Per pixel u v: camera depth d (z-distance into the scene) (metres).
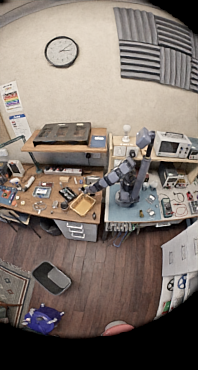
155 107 0.880
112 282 1.043
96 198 1.145
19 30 0.580
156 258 1.135
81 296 0.948
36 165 1.406
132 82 0.798
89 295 0.949
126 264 1.187
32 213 1.094
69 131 0.997
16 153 1.533
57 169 1.403
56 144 1.004
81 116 1.082
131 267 1.141
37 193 1.228
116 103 0.945
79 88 0.917
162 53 0.540
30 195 1.244
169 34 0.397
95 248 1.420
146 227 1.496
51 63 0.766
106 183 0.650
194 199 0.910
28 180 1.395
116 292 0.928
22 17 0.484
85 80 0.865
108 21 0.495
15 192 1.283
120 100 0.921
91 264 1.266
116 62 0.721
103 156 1.333
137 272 1.070
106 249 1.389
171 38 0.429
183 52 0.463
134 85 0.810
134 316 0.578
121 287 0.967
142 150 0.948
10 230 1.675
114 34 0.566
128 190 0.926
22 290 0.984
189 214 0.824
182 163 1.171
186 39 0.365
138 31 0.490
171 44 0.464
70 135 0.952
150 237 1.376
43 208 1.125
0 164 1.506
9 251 1.418
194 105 0.735
